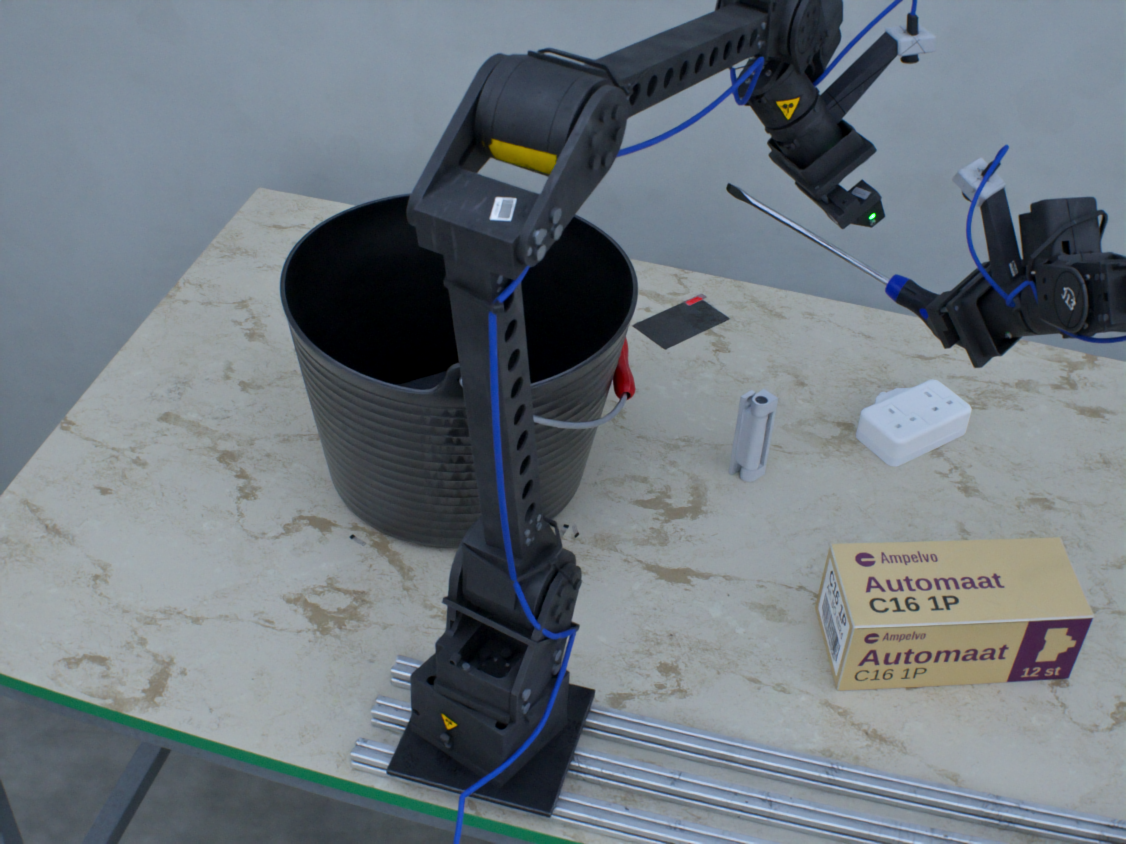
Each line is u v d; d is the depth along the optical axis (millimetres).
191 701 1280
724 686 1335
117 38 1935
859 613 1297
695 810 1226
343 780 1230
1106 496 1565
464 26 1821
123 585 1382
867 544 1366
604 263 1487
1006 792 1253
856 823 1198
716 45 1114
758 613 1407
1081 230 1308
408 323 1590
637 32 1776
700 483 1546
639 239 1949
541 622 1144
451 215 894
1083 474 1592
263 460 1533
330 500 1493
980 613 1304
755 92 1298
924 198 1822
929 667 1327
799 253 1909
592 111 897
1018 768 1274
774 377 1693
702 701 1320
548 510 1455
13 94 2026
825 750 1283
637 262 1858
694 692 1327
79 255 2175
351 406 1327
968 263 1861
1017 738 1301
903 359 1735
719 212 1899
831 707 1321
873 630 1289
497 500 1083
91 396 1595
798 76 1309
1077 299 1242
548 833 1200
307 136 1965
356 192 2002
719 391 1667
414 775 1205
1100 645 1394
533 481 1089
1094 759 1284
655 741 1264
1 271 2229
